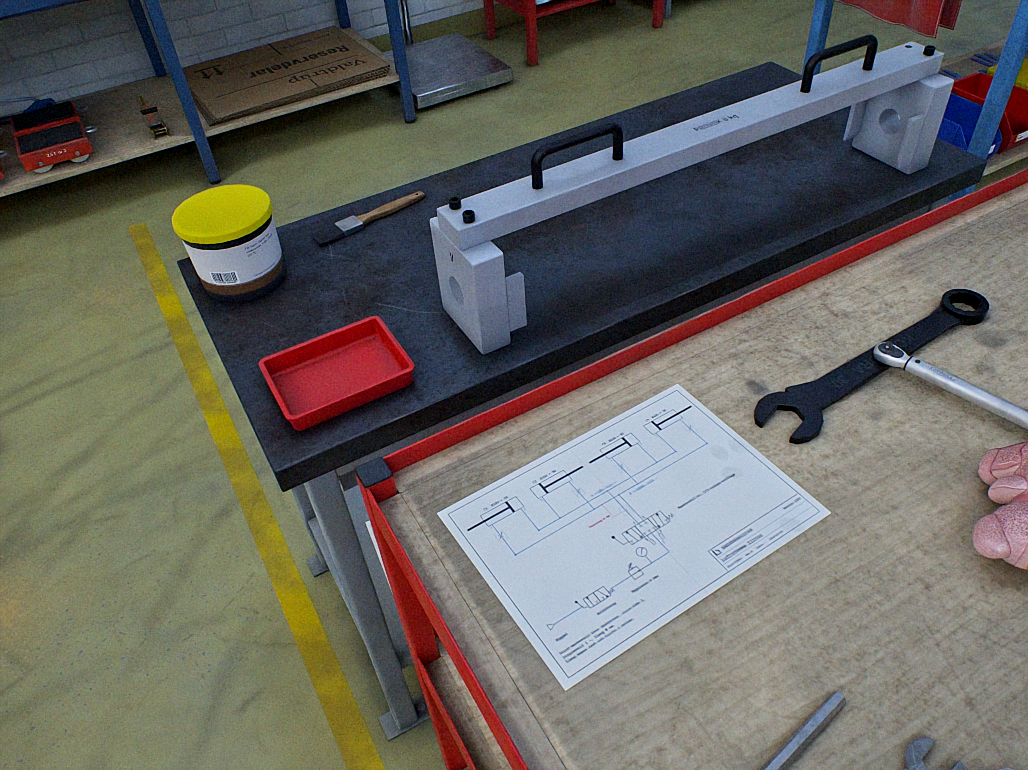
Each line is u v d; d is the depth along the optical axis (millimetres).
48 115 2881
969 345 884
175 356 2327
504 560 723
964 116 2371
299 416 943
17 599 1767
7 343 2421
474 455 816
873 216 1230
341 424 971
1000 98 1994
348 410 983
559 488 778
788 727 603
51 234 2853
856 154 1342
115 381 2265
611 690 632
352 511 1629
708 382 869
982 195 1066
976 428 798
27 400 2232
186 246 1112
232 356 1075
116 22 3160
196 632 1680
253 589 1746
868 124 1314
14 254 2775
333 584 1742
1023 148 2381
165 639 1673
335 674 1592
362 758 1472
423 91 3315
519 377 1040
